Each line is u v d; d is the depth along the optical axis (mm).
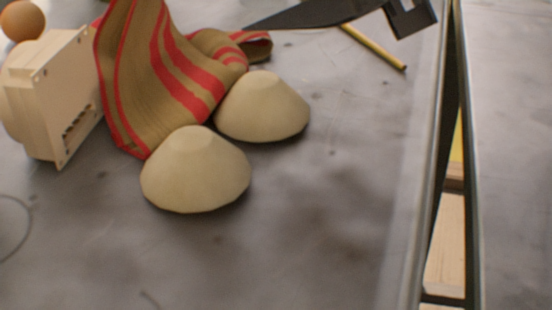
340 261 313
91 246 324
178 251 321
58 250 322
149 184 349
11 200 358
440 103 393
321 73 482
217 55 459
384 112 432
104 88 423
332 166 381
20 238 329
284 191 361
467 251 328
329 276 304
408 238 325
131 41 427
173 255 319
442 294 1020
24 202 356
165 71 455
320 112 433
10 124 364
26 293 295
